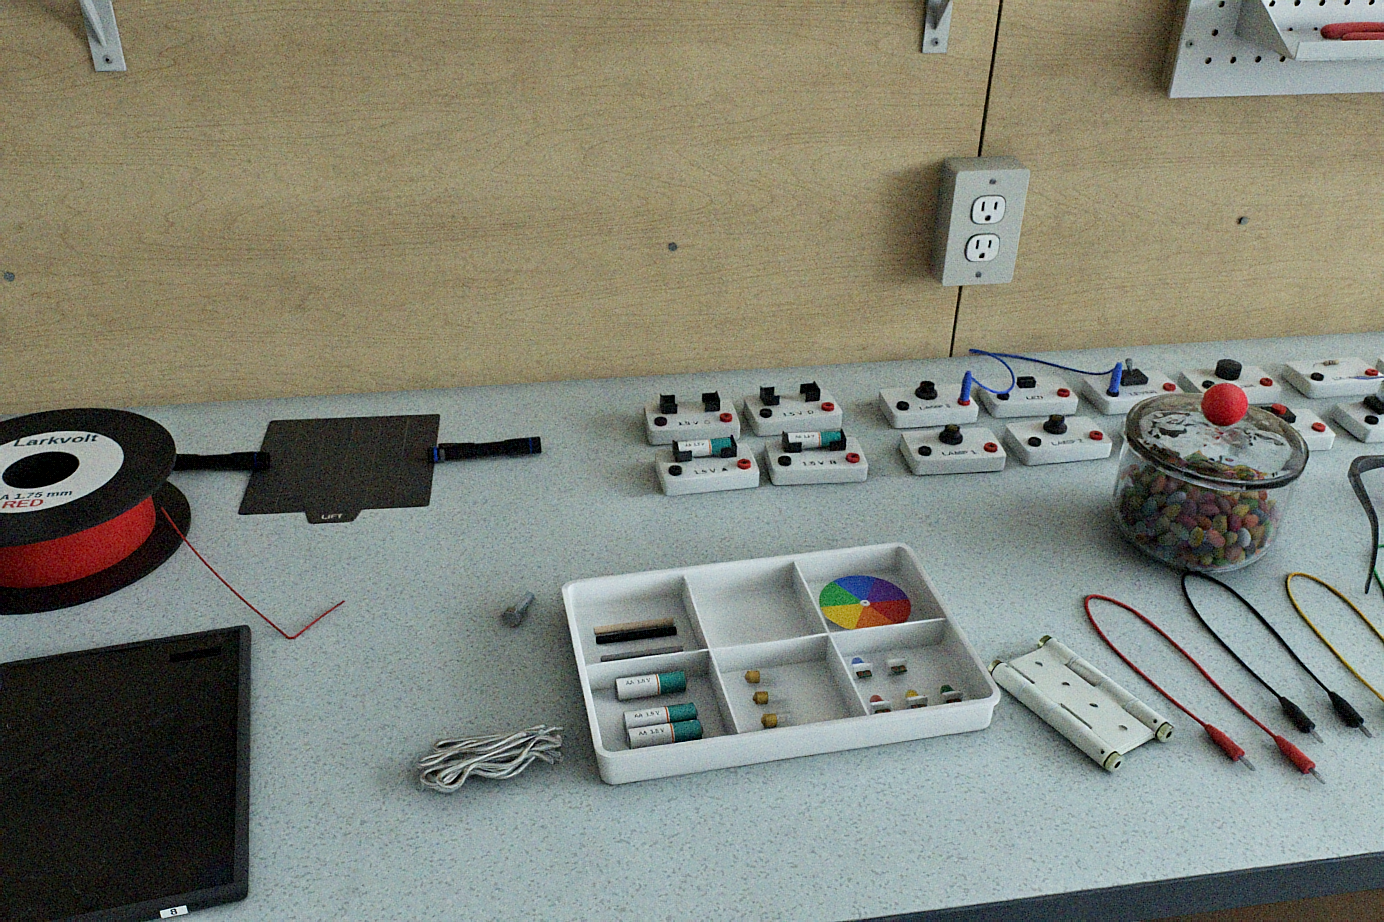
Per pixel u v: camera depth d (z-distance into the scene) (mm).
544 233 1178
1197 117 1226
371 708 854
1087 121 1209
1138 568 1008
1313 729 850
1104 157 1232
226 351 1188
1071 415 1222
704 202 1188
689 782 801
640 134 1143
